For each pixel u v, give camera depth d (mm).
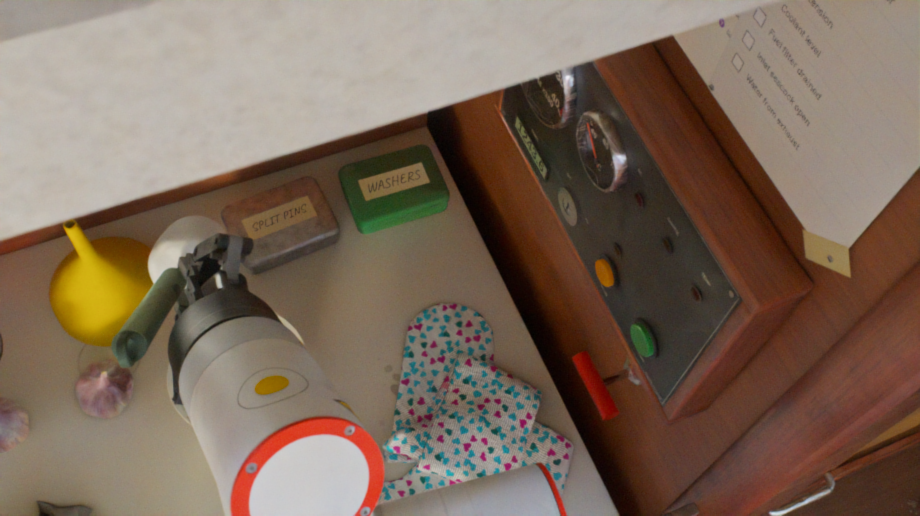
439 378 977
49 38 192
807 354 571
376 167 1069
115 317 953
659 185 594
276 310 1009
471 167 1127
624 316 720
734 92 549
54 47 195
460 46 250
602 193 683
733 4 291
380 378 977
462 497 548
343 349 991
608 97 623
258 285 1023
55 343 978
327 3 216
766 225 555
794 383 580
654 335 679
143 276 969
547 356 1084
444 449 915
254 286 1022
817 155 496
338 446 470
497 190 1057
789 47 489
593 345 924
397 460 928
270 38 218
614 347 871
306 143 258
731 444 709
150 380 964
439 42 245
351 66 238
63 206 238
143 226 1051
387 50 239
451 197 1092
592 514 921
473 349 994
